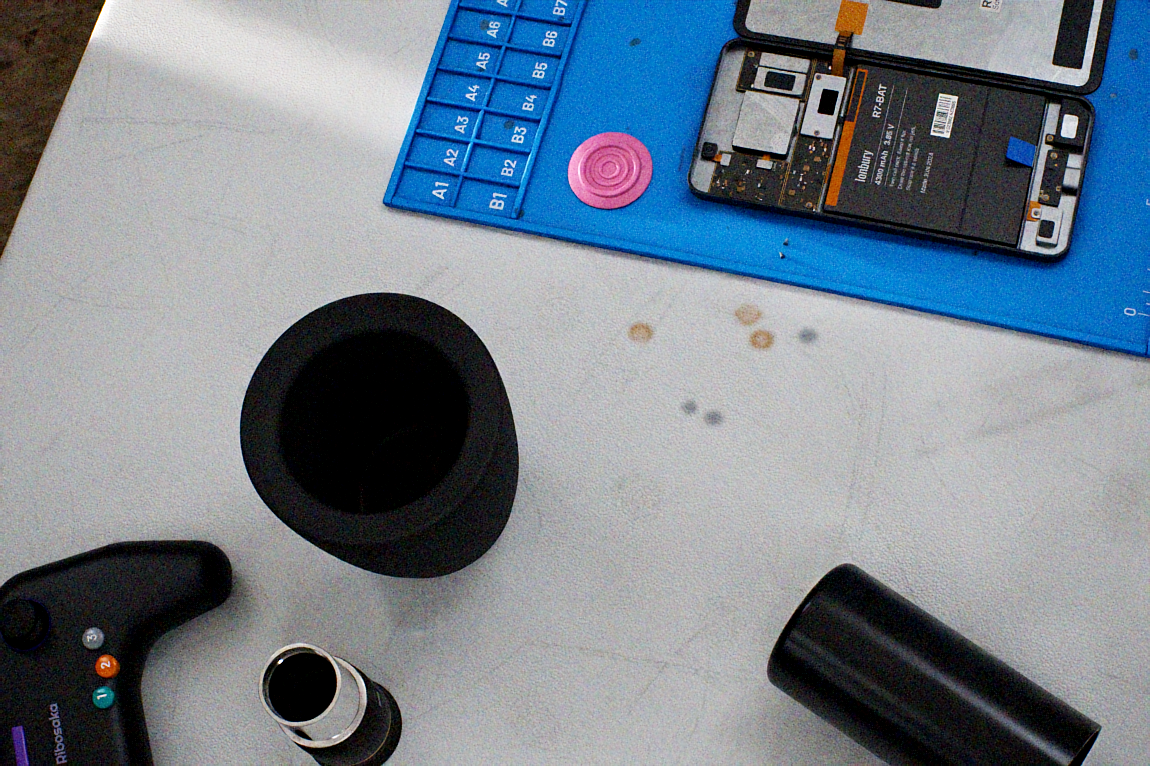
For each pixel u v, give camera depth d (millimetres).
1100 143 939
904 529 899
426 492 925
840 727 842
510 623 912
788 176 953
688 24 989
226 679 923
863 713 828
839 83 962
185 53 1029
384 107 1002
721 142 964
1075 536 886
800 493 911
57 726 890
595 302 954
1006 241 924
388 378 899
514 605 914
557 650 905
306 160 999
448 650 912
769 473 916
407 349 873
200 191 1003
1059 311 917
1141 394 902
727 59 977
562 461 932
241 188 1000
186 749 915
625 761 885
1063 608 877
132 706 897
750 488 915
